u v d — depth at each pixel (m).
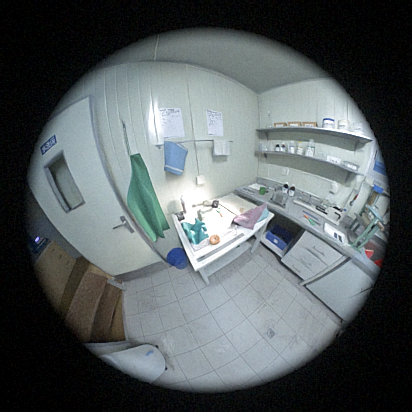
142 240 0.758
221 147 0.791
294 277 0.751
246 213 0.705
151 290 0.853
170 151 0.603
